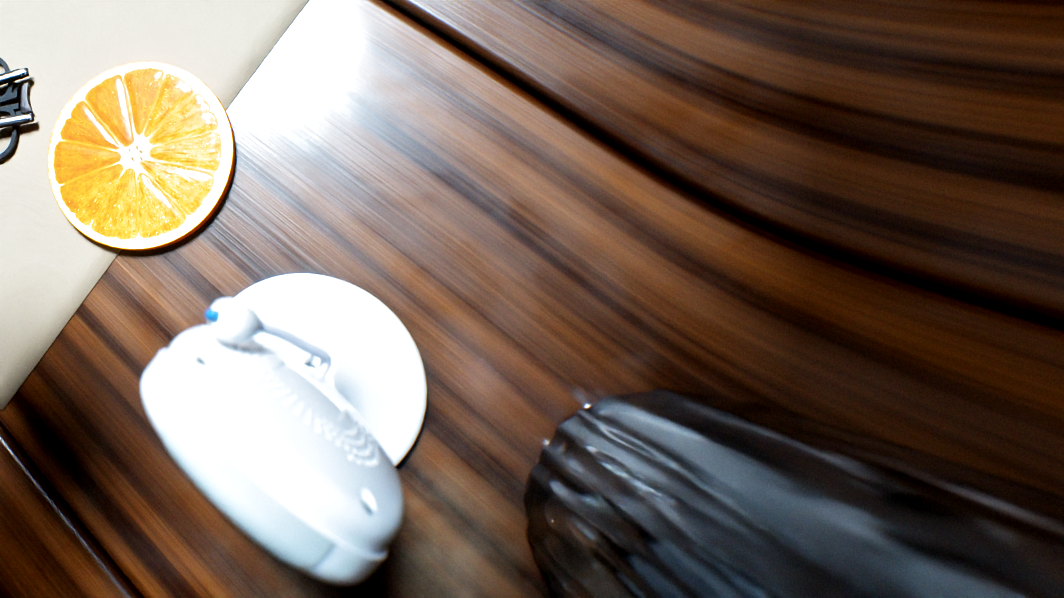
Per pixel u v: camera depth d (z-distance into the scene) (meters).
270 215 0.238
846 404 0.180
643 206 0.198
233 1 0.256
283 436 0.122
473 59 0.223
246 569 0.223
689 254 0.192
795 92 0.192
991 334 0.178
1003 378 0.177
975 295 0.181
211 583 0.226
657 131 0.200
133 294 0.252
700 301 0.190
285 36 0.247
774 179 0.190
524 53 0.216
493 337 0.207
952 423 0.177
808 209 0.187
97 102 0.263
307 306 0.220
